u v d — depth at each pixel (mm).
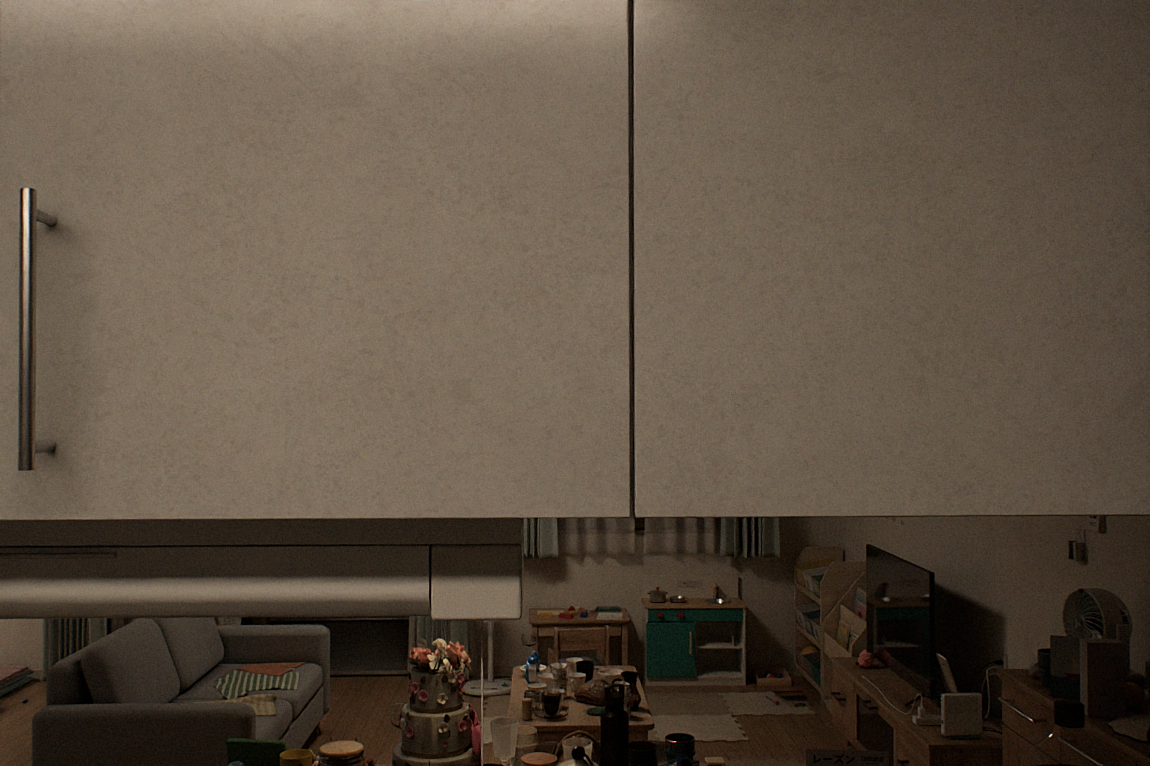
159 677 4633
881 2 841
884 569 5167
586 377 831
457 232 831
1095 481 839
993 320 839
